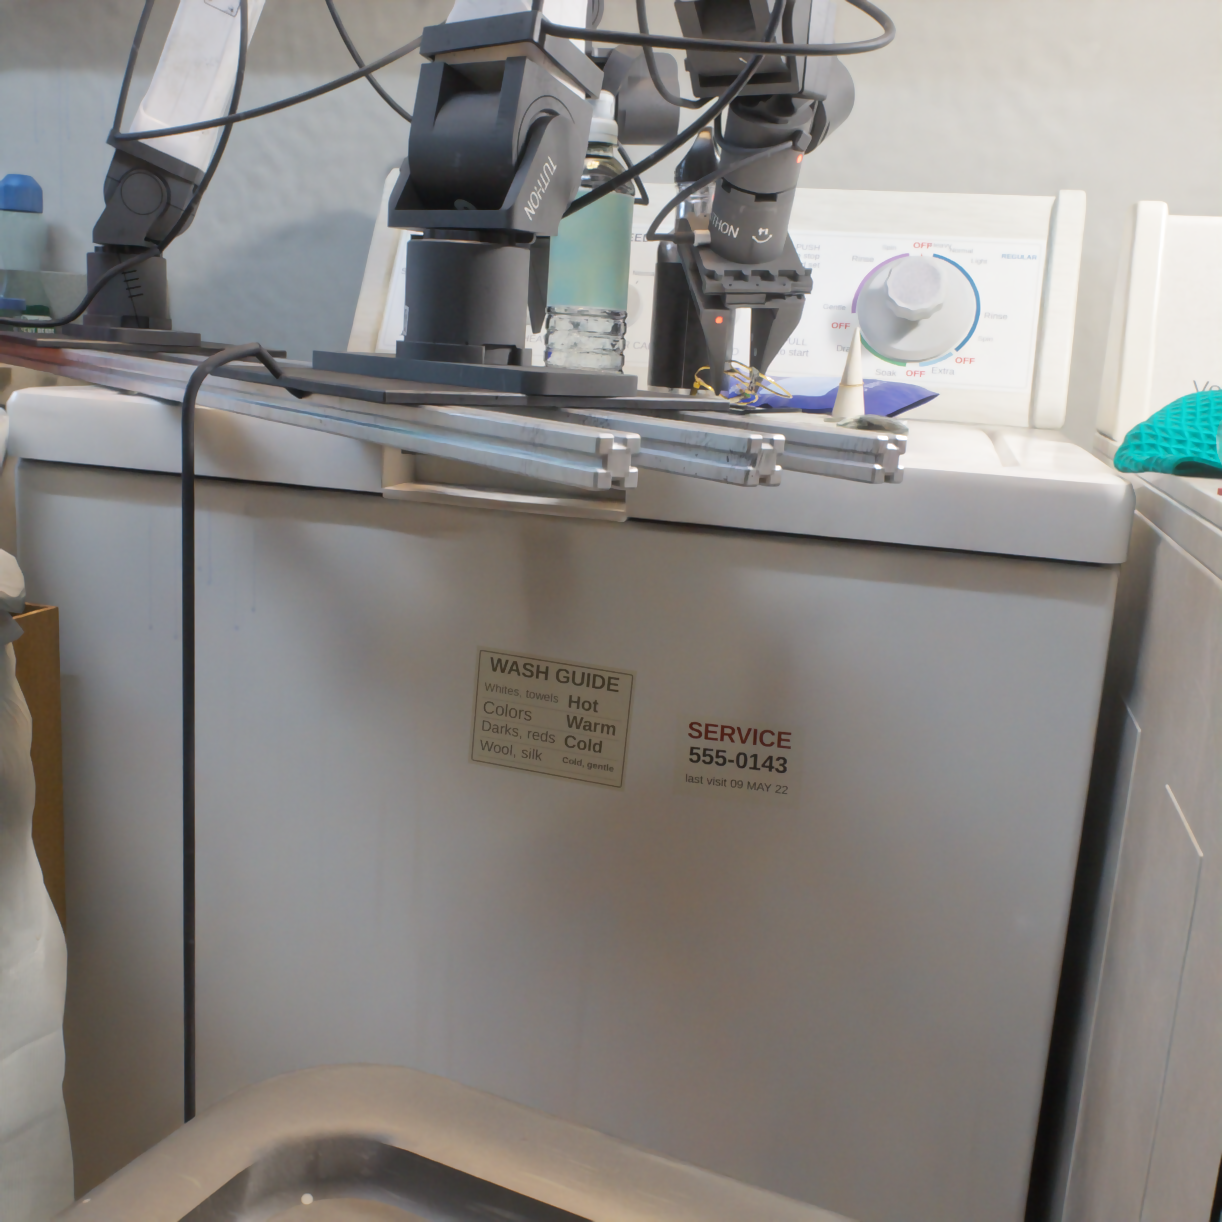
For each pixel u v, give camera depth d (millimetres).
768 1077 800
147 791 880
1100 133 1270
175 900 891
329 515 806
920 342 1188
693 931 794
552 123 642
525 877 818
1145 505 750
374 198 1475
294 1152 240
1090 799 830
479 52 648
